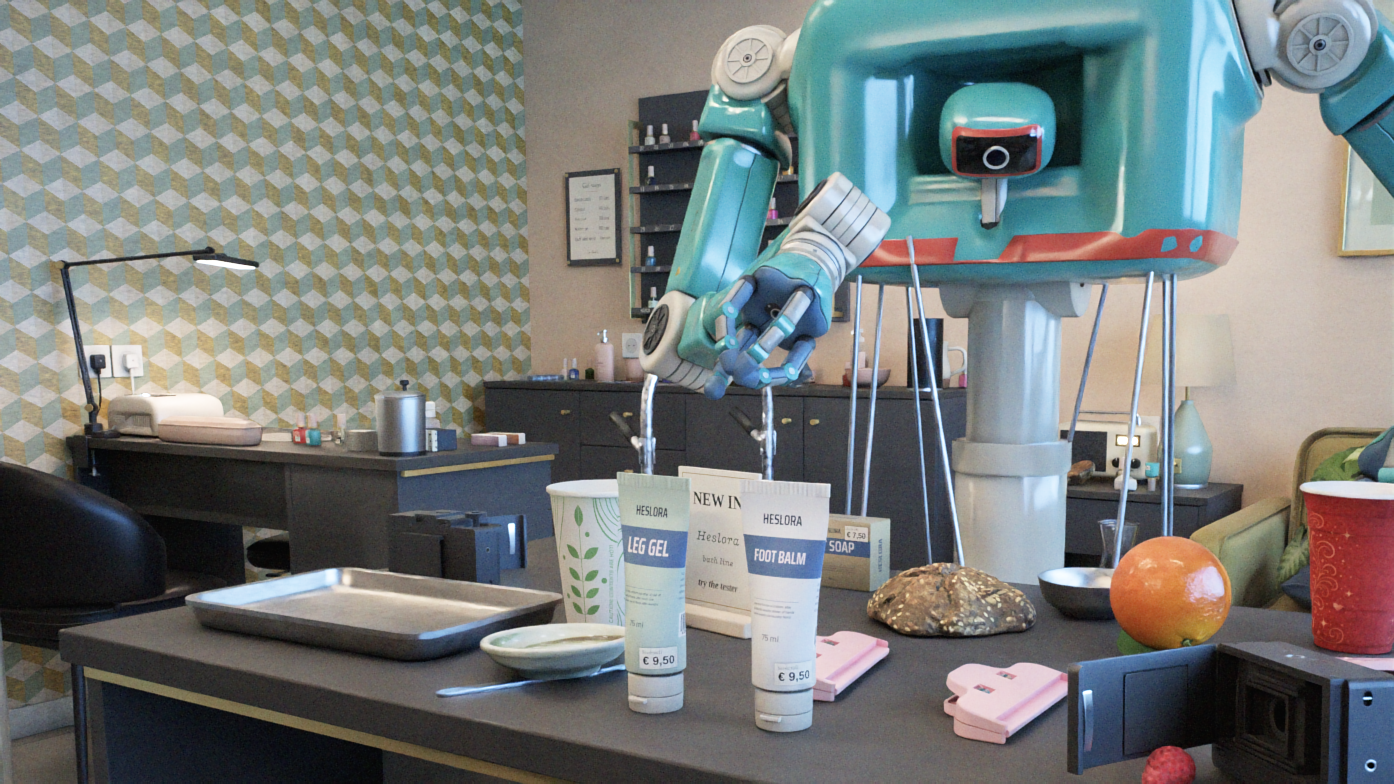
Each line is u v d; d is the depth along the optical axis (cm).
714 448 398.2
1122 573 85.7
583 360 466.6
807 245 110.2
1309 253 332.9
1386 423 328.1
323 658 87.4
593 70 448.4
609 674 83.1
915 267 132.0
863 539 109.2
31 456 331.1
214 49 364.5
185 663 88.0
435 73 431.5
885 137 133.2
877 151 133.2
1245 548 287.9
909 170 133.9
